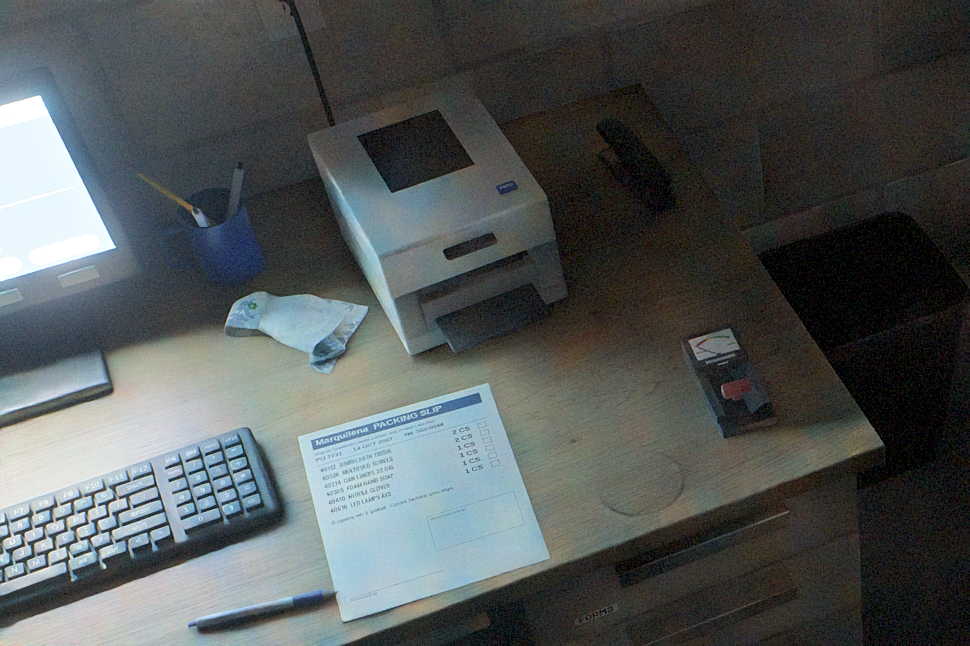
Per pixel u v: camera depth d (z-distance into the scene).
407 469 1.757
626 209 2.029
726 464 1.752
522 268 1.857
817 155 2.474
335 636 1.617
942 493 2.696
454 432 1.790
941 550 2.619
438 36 2.056
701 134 2.349
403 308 1.810
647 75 2.236
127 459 1.776
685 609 1.855
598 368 1.850
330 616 1.633
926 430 2.645
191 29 1.909
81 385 1.828
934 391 2.571
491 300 1.860
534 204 1.803
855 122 2.461
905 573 2.591
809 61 2.341
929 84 2.472
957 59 2.461
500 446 1.775
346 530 1.703
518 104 2.178
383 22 2.009
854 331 2.703
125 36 1.881
